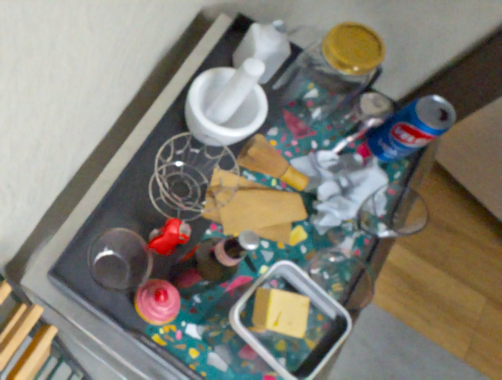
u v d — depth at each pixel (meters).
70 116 0.584
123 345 0.706
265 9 0.890
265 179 0.784
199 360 0.683
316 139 0.812
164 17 0.720
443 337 1.426
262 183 0.782
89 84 0.573
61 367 1.384
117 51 0.596
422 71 0.798
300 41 0.897
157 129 0.812
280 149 0.804
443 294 1.472
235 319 0.538
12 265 0.841
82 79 0.534
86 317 0.718
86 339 1.287
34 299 0.802
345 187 0.749
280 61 0.783
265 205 0.747
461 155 1.401
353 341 1.419
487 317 1.448
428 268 1.500
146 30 0.667
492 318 1.447
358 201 0.729
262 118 0.731
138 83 0.861
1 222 0.597
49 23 0.366
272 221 0.741
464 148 1.382
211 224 0.756
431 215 1.563
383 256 0.764
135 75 0.791
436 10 0.712
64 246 0.755
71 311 0.721
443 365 1.397
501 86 0.726
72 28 0.415
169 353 0.609
